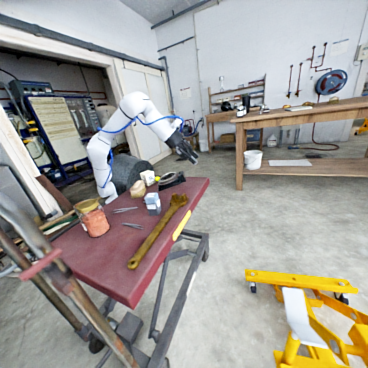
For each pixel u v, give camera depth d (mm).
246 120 1511
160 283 667
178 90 3864
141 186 817
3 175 1593
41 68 3373
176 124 545
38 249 251
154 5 2862
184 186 846
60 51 1872
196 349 706
